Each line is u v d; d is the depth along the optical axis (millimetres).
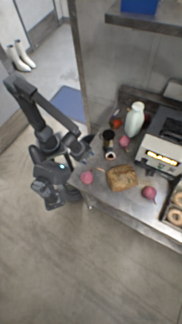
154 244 1572
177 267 1478
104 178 953
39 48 3180
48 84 2702
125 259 1538
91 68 1161
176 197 841
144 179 930
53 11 3177
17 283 1527
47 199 441
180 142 766
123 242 1601
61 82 2697
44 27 3147
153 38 823
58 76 2769
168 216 806
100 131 1101
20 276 1549
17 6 2549
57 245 1639
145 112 1139
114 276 1488
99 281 1481
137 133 1027
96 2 816
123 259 1540
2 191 1942
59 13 3321
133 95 1091
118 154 1013
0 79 1698
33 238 1686
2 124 1975
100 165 991
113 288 1450
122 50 948
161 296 1399
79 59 1143
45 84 2708
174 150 756
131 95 1099
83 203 1800
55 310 1417
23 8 2650
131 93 1092
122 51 953
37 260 1596
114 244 1600
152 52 877
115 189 871
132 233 1629
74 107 2427
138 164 947
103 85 1235
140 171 953
